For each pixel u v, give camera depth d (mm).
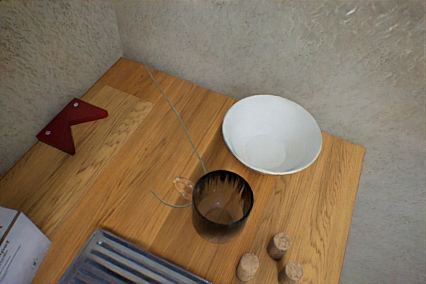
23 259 392
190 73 659
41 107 537
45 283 423
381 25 439
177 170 537
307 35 494
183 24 575
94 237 434
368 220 778
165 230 476
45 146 545
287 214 505
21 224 374
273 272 452
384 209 723
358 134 596
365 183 686
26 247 393
